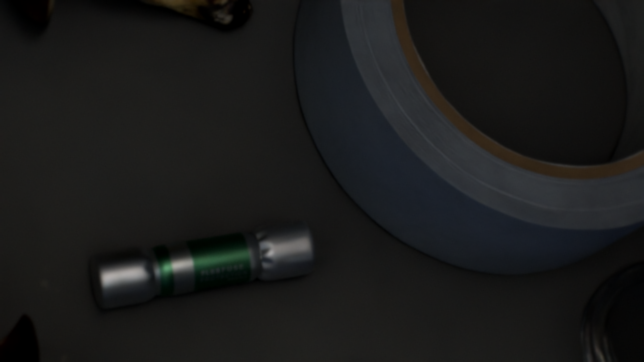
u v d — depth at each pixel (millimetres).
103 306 356
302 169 388
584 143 412
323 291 380
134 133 378
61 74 378
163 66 385
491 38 413
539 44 417
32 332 331
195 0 380
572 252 377
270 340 373
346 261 384
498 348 388
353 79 354
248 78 391
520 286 395
